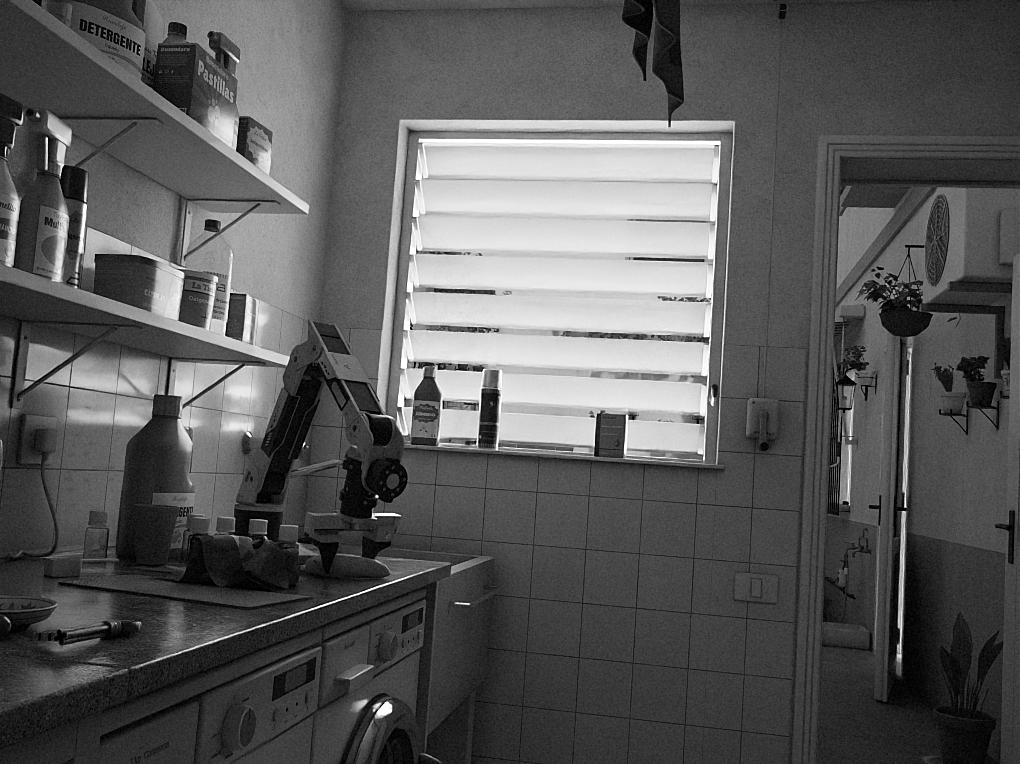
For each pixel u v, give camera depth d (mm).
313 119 2866
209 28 2244
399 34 3047
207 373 2303
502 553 2825
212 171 1940
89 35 1563
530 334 11215
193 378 2240
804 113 2806
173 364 2141
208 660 1042
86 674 859
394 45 3047
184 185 2056
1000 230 3951
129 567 1621
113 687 869
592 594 2769
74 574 1474
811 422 2706
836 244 2746
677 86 1474
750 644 2682
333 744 1570
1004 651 3569
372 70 3051
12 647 949
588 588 2773
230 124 1888
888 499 5447
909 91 2760
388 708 1741
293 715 1383
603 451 2809
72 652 945
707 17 2882
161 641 1030
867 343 8012
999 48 2729
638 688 2722
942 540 5362
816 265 2745
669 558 2742
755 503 2716
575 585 2780
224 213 2361
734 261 2799
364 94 3048
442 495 2873
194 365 2241
